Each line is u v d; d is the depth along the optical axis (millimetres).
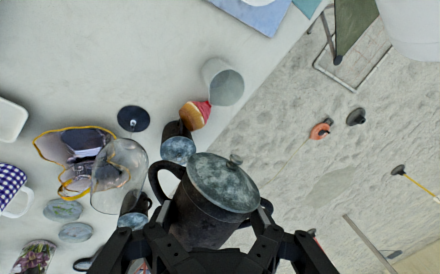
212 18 356
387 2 141
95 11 313
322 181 2127
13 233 547
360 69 1389
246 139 1522
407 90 1623
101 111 407
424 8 128
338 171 2087
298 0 371
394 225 3586
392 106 1694
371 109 1655
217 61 403
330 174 2085
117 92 392
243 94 462
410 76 1540
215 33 372
